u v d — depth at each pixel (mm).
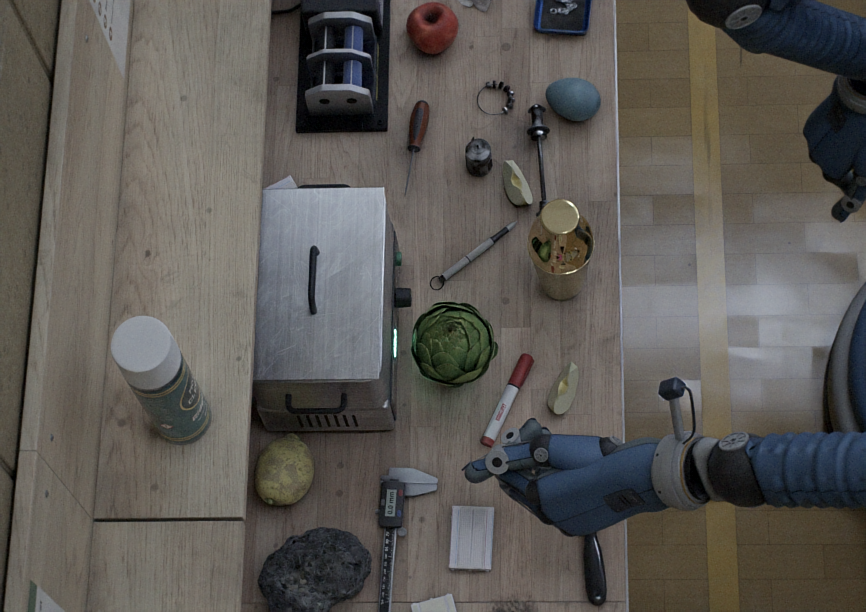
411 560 2668
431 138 2896
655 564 3521
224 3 2553
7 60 2075
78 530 2247
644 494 2358
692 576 3508
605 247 2814
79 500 2253
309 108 2892
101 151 2378
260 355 2566
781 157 3790
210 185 2460
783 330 3663
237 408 2351
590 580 2626
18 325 2101
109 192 2415
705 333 3671
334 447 2734
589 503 2378
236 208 2446
